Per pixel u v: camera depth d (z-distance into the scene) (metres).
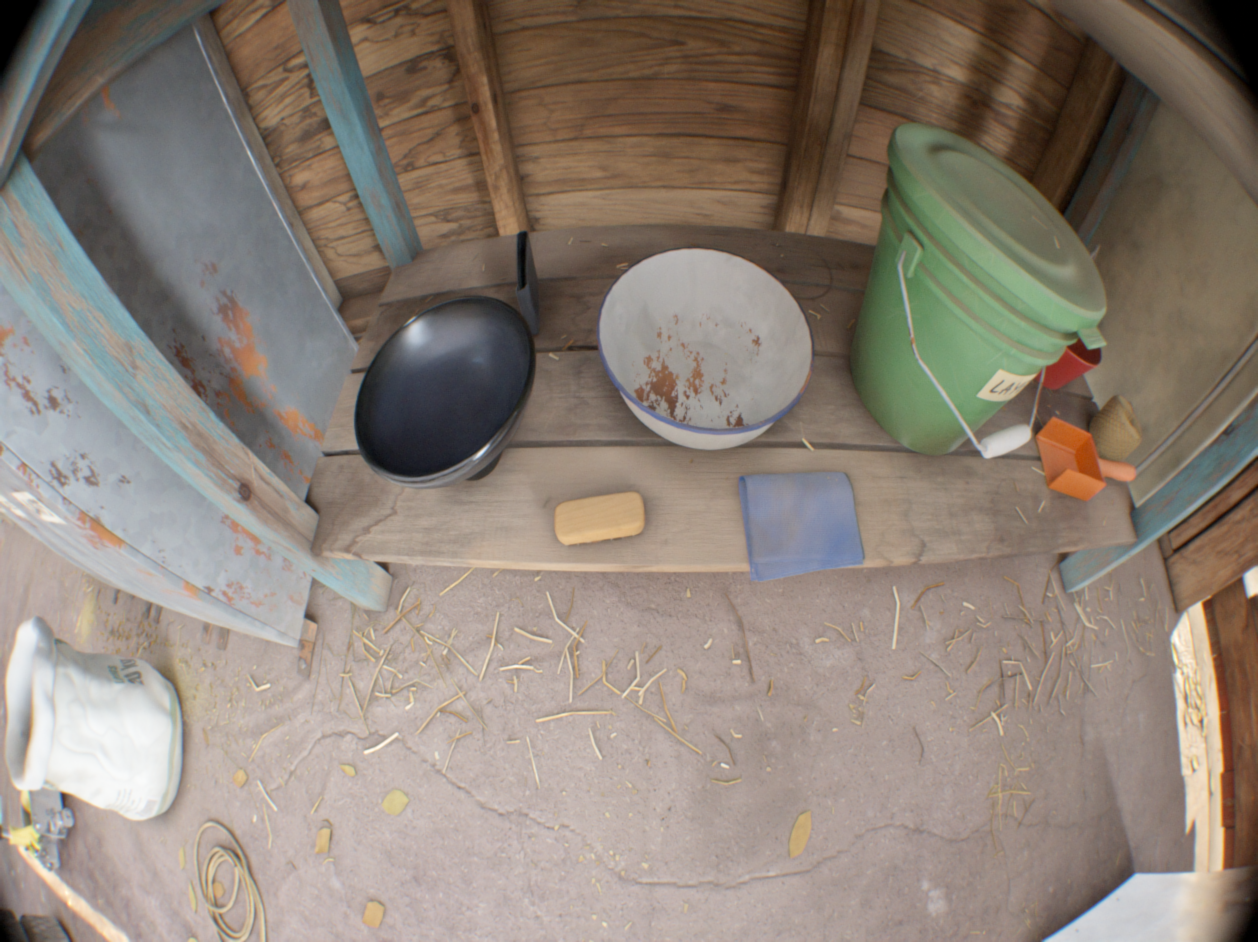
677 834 0.503
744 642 0.605
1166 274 0.301
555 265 0.645
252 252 0.428
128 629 0.624
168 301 0.297
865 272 0.622
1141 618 0.511
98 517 0.221
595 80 0.593
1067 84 0.358
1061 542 0.409
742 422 0.485
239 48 0.389
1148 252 0.333
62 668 0.275
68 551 0.365
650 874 0.482
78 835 0.354
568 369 0.551
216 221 0.349
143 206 0.228
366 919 0.442
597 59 0.561
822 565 0.422
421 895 0.467
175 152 0.251
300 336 0.561
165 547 0.318
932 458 0.473
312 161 0.634
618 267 0.632
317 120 0.567
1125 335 0.433
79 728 0.279
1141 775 0.378
